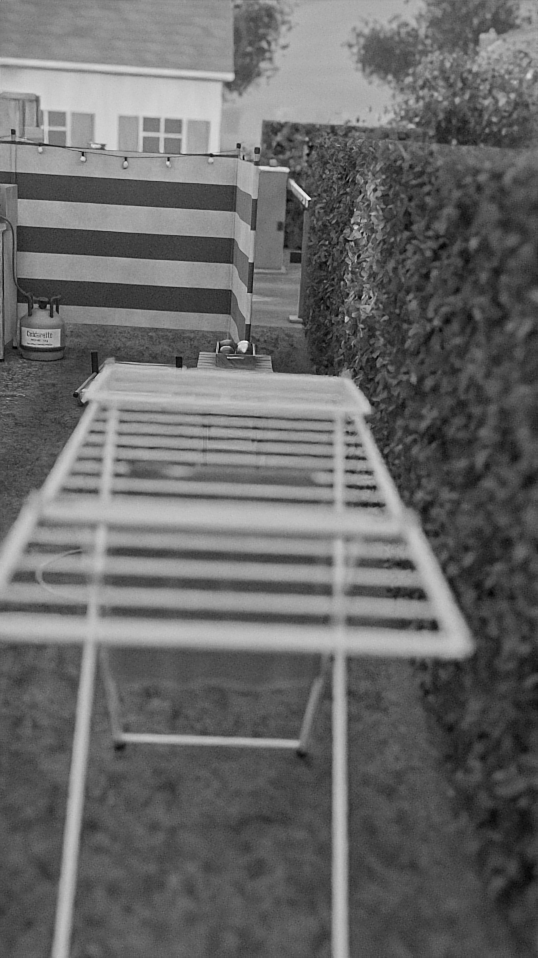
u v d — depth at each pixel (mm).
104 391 2482
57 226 7687
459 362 2847
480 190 2791
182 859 2415
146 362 7346
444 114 19634
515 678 2314
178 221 7685
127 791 2647
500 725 2308
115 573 1986
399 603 3808
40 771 2684
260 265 12421
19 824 2502
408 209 3880
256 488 1947
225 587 1988
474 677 2638
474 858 2479
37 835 2468
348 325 5345
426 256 3490
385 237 4380
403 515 1701
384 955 2164
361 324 5115
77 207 7653
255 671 2025
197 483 1943
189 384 2652
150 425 5874
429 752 2893
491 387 2422
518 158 2384
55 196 7631
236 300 7470
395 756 2865
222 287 7819
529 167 2280
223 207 7673
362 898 2327
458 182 3119
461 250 3122
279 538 1974
